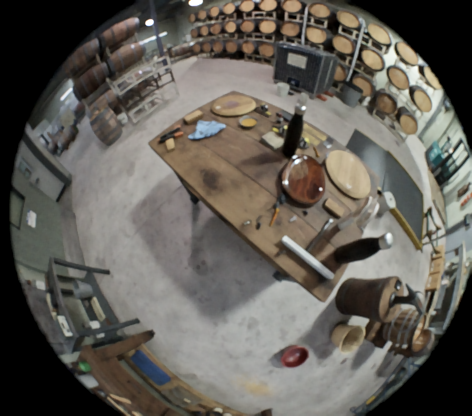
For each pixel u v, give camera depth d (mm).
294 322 1041
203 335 1011
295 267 488
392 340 483
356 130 1941
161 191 1537
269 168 635
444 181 1164
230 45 2991
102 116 1418
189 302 1129
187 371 823
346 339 849
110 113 1563
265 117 778
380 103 1824
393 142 1967
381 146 1762
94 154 2001
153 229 1379
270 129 734
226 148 685
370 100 2542
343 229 529
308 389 663
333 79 2176
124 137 2035
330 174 608
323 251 502
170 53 4032
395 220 1330
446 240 966
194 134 732
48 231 649
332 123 1969
